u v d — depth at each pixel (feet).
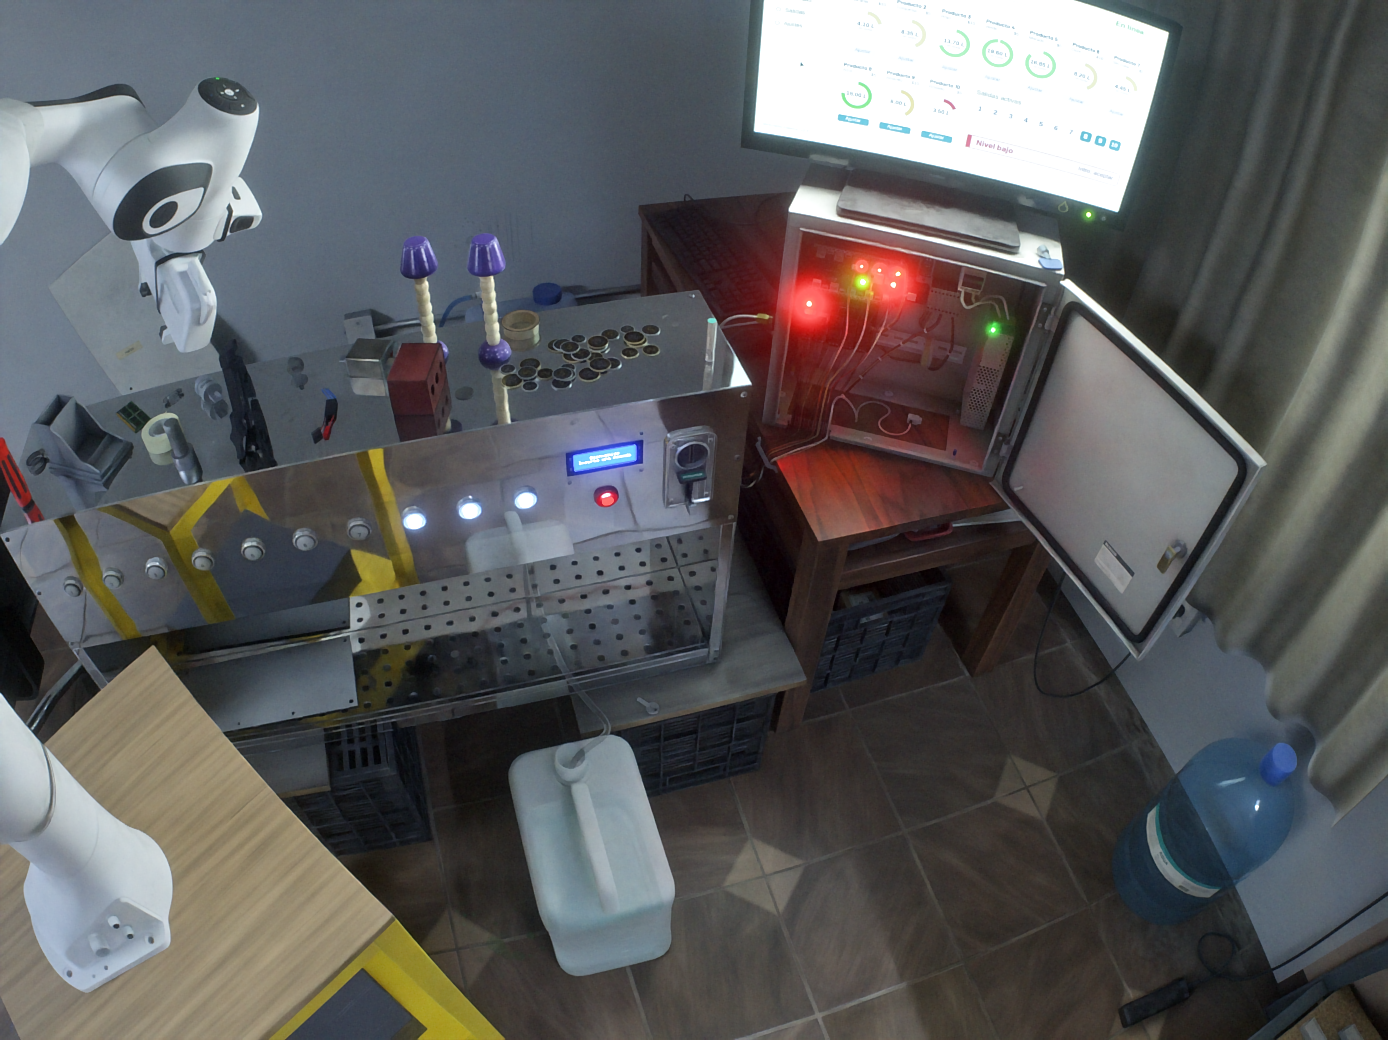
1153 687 5.800
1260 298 3.830
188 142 2.054
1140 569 3.810
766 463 4.755
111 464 3.007
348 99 5.400
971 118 3.672
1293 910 4.314
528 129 6.048
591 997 4.506
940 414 5.071
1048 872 5.130
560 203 6.580
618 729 4.688
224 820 2.597
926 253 3.911
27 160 1.454
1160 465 3.537
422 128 5.766
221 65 4.809
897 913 4.947
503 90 5.761
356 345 3.451
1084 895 5.009
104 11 4.037
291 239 6.009
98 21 4.065
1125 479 3.765
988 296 4.368
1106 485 3.894
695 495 3.896
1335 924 3.868
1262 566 4.182
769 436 4.829
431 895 4.847
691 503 3.887
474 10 5.245
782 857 5.186
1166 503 3.557
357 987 3.675
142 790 2.613
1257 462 2.973
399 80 5.438
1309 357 3.733
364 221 6.132
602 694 4.780
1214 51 3.559
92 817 2.028
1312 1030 3.370
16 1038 3.565
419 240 3.188
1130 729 5.888
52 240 5.072
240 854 2.522
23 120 1.529
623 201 6.738
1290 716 4.078
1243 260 3.998
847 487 4.606
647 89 6.099
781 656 5.021
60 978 2.010
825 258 4.580
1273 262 3.668
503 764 5.508
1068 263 5.484
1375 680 3.494
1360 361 3.299
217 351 6.213
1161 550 3.653
